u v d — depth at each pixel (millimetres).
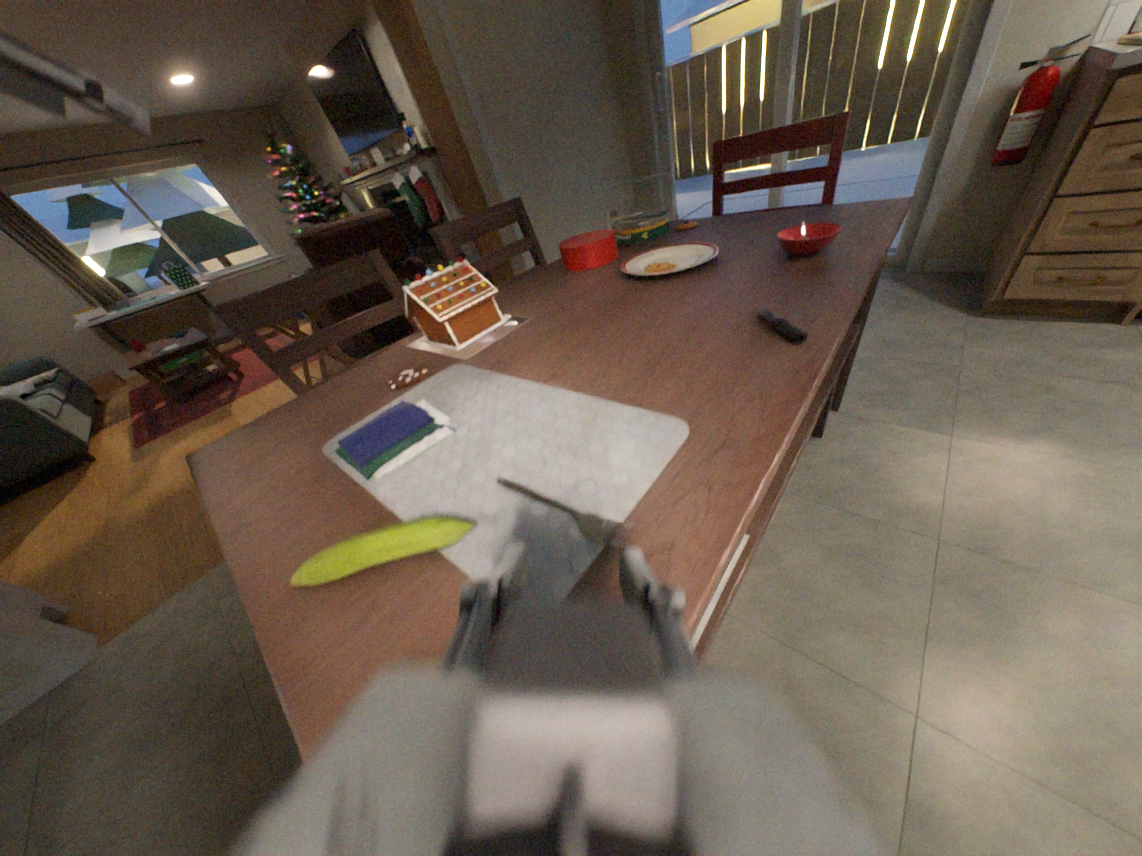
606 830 51
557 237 2303
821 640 826
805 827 56
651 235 1159
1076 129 1178
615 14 2129
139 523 1840
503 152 1881
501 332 816
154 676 1136
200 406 3006
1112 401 1142
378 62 2812
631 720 54
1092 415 1119
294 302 946
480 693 56
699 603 277
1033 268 1402
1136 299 1306
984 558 882
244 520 487
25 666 1134
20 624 1140
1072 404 1166
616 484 387
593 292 897
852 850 53
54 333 3990
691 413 454
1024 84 1449
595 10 2075
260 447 643
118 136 3969
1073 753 623
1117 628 733
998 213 1769
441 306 742
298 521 460
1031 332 1473
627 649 68
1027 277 1427
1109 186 1188
